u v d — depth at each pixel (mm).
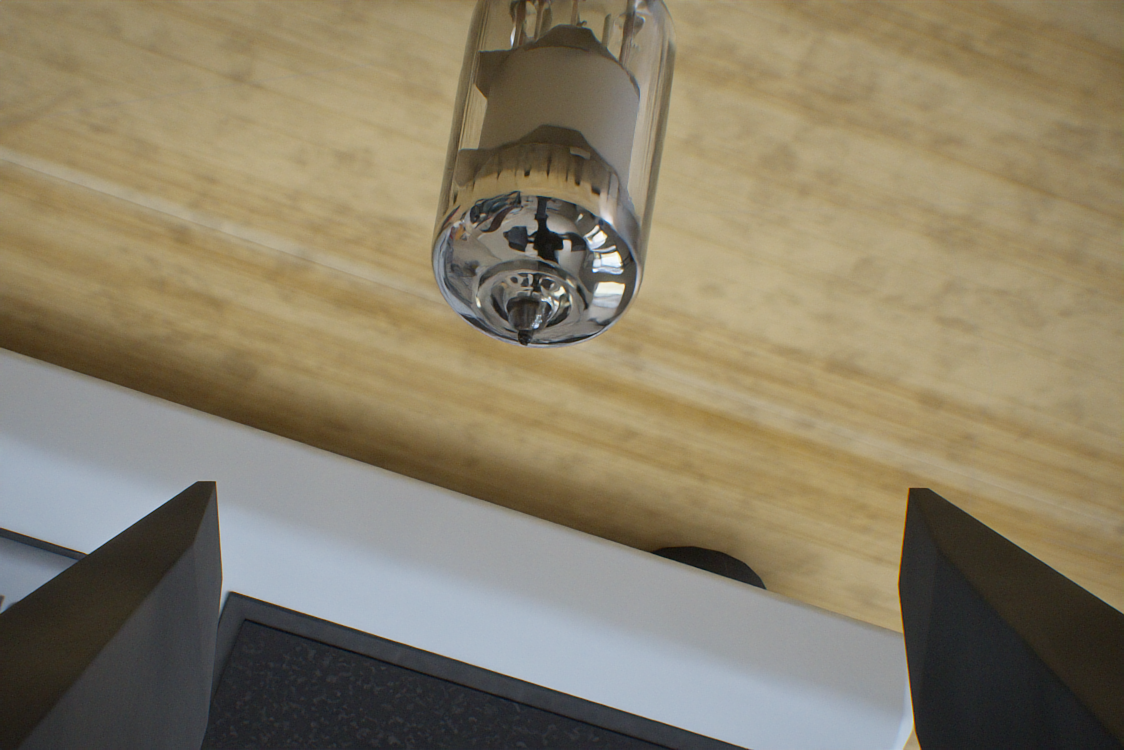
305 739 351
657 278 330
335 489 344
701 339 338
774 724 352
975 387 338
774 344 337
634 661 347
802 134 308
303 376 354
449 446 362
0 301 351
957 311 328
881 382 340
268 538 338
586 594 347
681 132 310
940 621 207
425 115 314
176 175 328
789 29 296
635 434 354
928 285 325
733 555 372
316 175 324
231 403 361
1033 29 291
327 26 305
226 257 338
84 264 343
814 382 341
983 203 313
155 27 309
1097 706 175
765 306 332
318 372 353
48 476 333
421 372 350
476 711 349
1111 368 332
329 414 360
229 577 340
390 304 341
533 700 349
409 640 345
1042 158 306
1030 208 312
